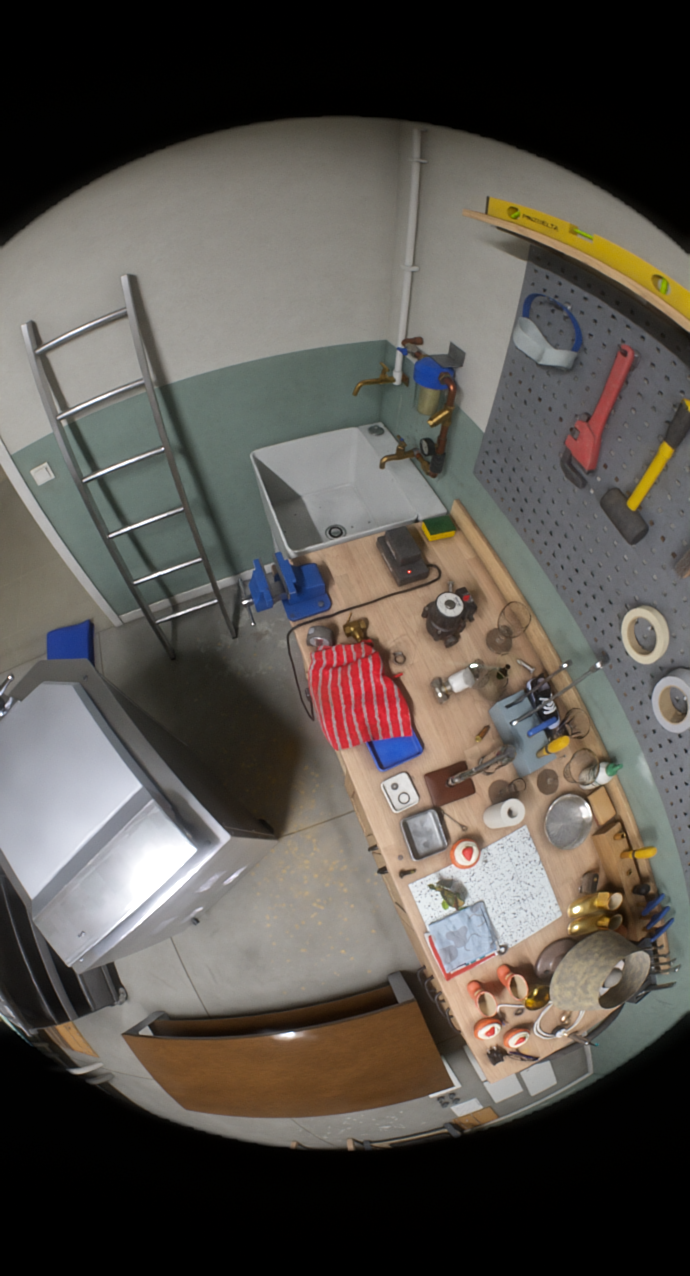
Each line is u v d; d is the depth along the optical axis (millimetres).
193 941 1485
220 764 1884
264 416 1507
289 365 1344
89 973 1110
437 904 879
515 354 797
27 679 998
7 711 905
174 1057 853
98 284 762
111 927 652
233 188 629
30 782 824
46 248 494
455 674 1111
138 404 1231
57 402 1051
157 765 918
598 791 972
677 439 466
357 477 1856
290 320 1178
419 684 1145
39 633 2165
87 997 973
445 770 1026
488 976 776
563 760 1044
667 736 723
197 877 884
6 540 2517
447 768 1029
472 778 1029
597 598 867
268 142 439
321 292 1111
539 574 1092
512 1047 608
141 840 754
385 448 1609
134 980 1336
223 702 2021
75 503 1445
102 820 804
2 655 2089
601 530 785
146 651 2133
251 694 2044
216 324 1093
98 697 987
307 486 1855
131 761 889
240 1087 800
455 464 1304
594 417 625
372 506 1801
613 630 841
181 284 908
